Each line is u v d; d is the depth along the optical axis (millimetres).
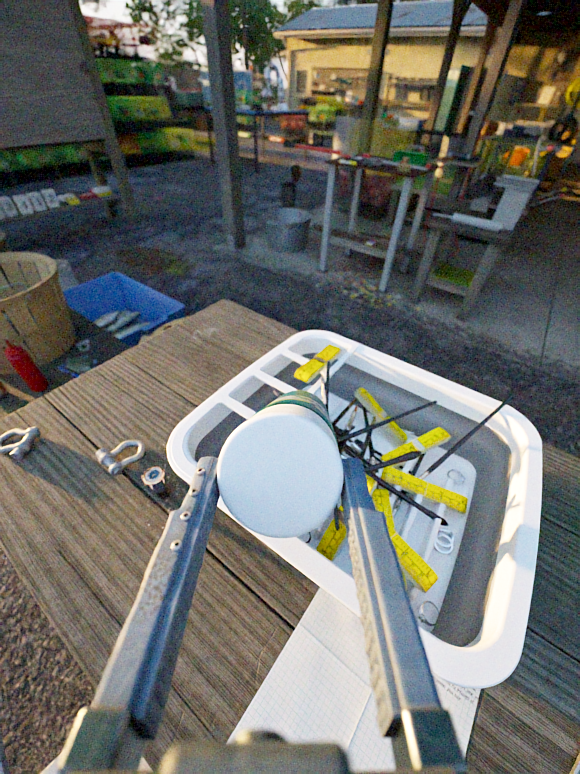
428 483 391
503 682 289
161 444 467
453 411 436
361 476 149
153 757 248
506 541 292
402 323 2280
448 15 9304
